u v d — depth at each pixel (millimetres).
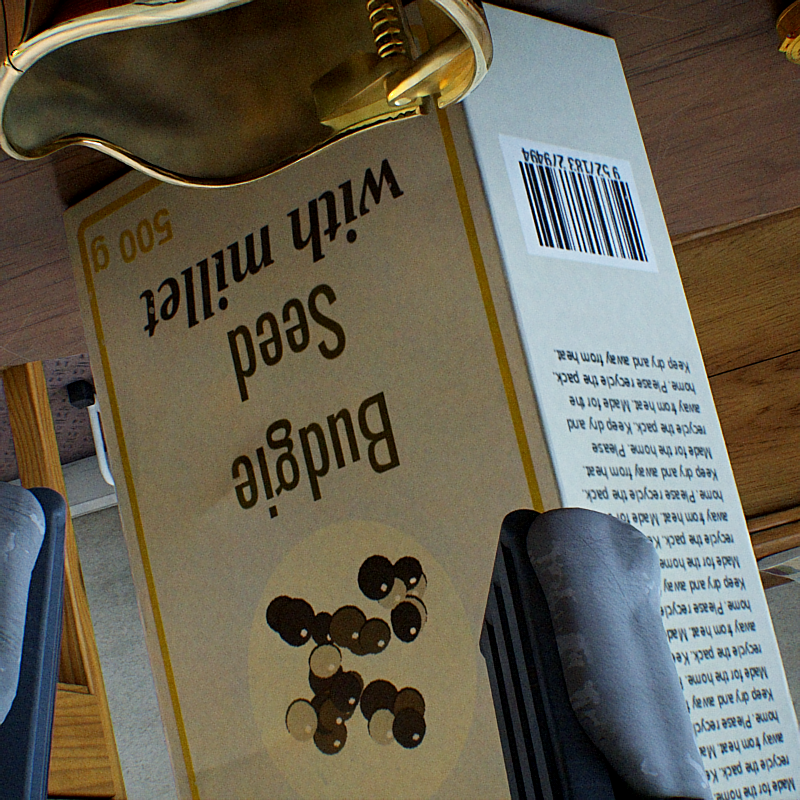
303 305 366
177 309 385
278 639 366
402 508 350
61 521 183
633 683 173
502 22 362
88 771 1791
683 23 390
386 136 355
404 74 288
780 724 355
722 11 389
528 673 176
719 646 349
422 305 349
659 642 179
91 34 245
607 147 373
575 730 169
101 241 399
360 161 359
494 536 338
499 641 188
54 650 174
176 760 381
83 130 290
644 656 176
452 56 281
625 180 374
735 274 2834
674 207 495
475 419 341
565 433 336
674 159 462
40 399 1931
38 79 289
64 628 1875
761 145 466
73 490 3547
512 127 353
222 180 297
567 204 358
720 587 354
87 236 402
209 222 381
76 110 291
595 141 371
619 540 186
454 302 345
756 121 451
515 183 348
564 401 338
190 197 385
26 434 1918
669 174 471
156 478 387
